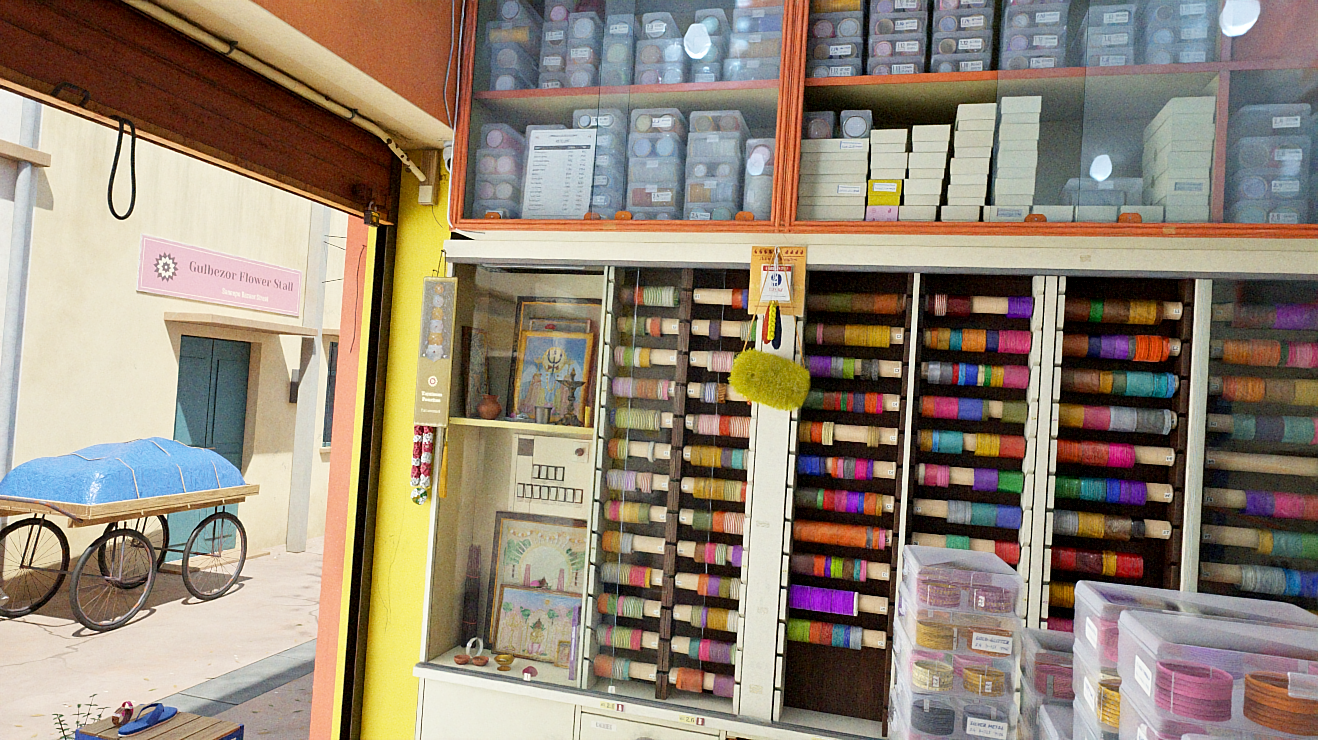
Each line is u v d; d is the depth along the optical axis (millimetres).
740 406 2676
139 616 6092
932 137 2275
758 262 2481
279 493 8867
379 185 2769
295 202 8853
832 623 2485
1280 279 2126
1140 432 2278
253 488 6900
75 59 1743
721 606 2667
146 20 1900
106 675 4910
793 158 2303
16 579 6234
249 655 5415
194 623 6012
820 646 2579
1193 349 2208
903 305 2450
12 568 6201
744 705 2479
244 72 2186
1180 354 2258
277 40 1978
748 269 2523
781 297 2448
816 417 2610
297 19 1920
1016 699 2285
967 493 2482
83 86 1763
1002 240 2220
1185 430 2231
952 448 2391
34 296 6245
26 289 6185
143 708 3355
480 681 2671
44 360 6345
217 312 7926
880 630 2533
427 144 2784
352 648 2825
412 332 2836
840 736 2371
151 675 4957
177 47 1982
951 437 2390
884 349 2563
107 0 1806
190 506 6411
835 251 2424
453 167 2608
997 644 1260
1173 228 2043
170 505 6062
